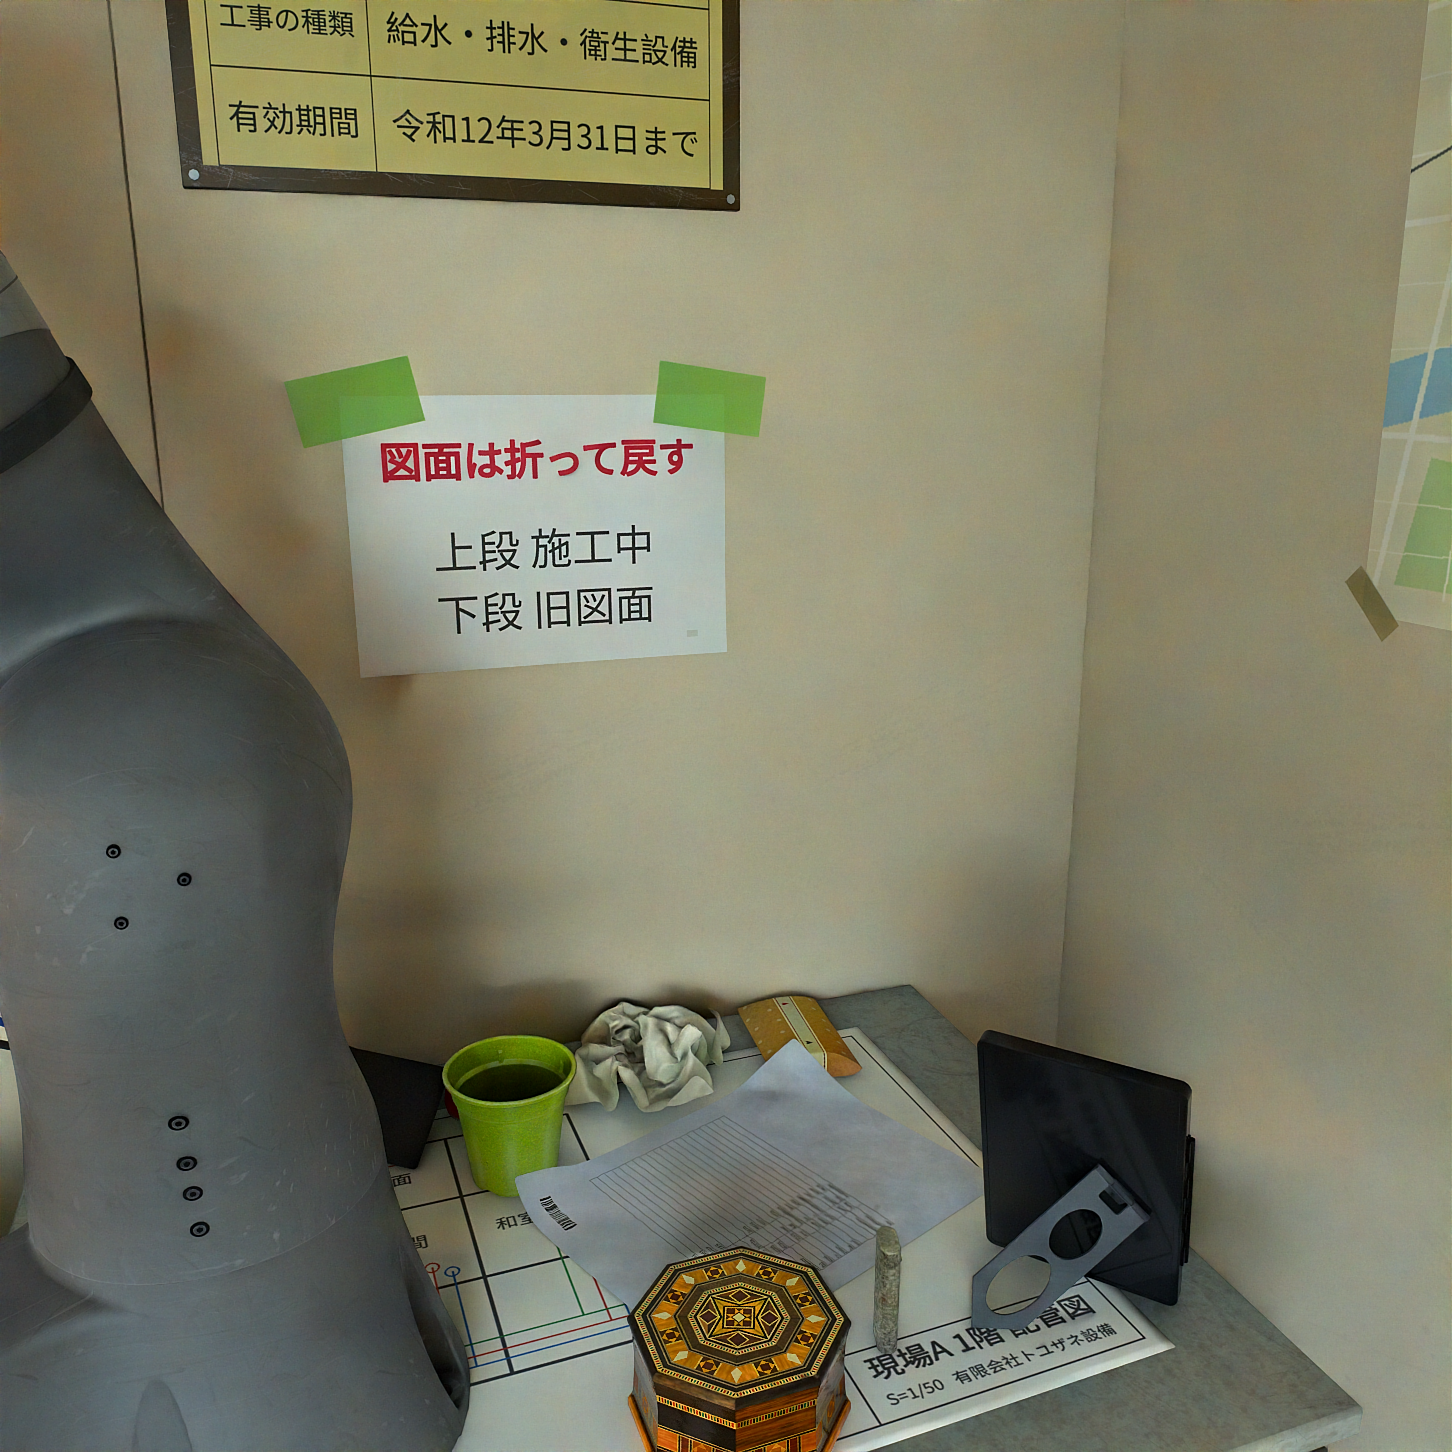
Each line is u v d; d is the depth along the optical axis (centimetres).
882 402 104.4
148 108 82.1
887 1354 72.6
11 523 51.2
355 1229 61.3
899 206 100.8
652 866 107.6
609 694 102.6
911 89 98.8
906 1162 91.0
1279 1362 71.7
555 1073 90.8
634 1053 104.0
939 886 118.0
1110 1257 77.0
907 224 101.4
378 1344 62.1
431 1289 69.4
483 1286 78.3
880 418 104.7
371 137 86.2
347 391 90.2
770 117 95.7
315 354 89.1
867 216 100.1
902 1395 69.6
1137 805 111.1
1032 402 109.0
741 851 110.1
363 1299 61.6
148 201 83.4
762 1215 85.1
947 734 114.3
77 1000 49.1
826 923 114.8
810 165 97.6
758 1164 90.8
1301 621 90.8
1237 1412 68.2
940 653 112.0
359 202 87.7
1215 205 95.2
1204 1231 107.1
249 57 82.6
